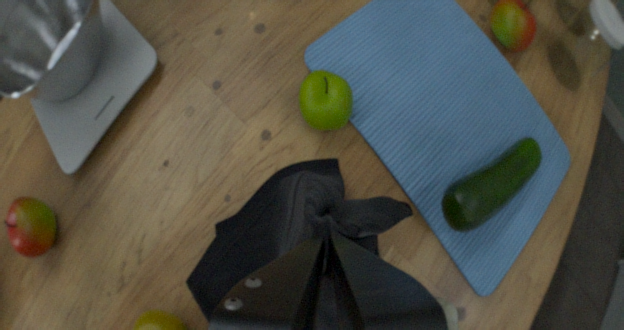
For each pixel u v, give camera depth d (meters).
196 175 0.330
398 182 0.331
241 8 0.383
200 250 0.311
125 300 0.294
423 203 0.325
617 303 1.029
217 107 0.349
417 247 0.319
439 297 0.286
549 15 0.411
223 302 0.076
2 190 0.314
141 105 0.348
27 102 0.347
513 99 0.360
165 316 0.255
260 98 0.353
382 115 0.347
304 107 0.309
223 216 0.321
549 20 0.408
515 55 0.384
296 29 0.376
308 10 0.384
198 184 0.328
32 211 0.264
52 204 0.314
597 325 1.082
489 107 0.355
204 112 0.347
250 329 0.068
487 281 0.306
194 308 0.297
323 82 0.309
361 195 0.330
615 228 1.204
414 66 0.364
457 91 0.358
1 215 0.305
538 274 0.312
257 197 0.324
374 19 0.378
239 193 0.327
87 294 0.292
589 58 0.397
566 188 0.339
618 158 1.304
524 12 0.332
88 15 0.266
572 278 1.142
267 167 0.334
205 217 0.320
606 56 0.403
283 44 0.370
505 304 0.304
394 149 0.338
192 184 0.327
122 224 0.314
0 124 0.338
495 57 0.375
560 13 0.416
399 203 0.187
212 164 0.333
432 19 0.383
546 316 1.103
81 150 0.314
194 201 0.323
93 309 0.289
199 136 0.340
